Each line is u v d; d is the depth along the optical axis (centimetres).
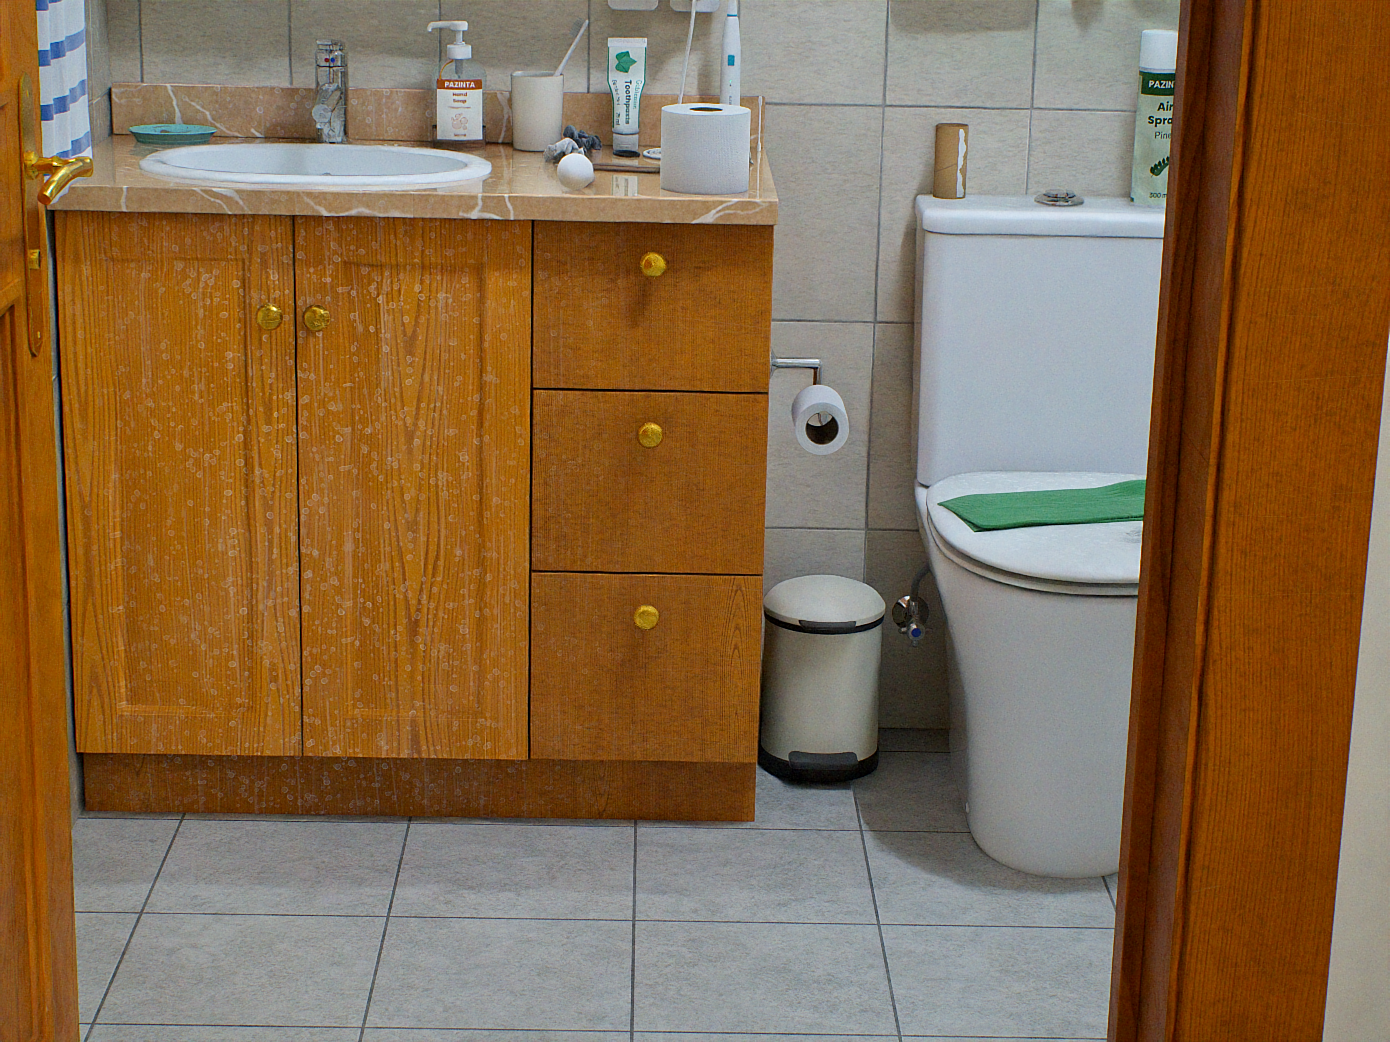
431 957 327.3
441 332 346.2
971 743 361.4
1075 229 367.0
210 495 351.7
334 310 345.1
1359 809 149.1
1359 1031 152.8
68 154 310.7
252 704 360.2
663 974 324.3
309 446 349.9
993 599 338.1
